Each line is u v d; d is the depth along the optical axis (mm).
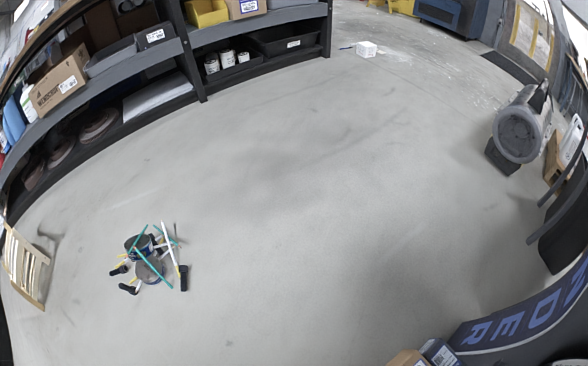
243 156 862
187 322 495
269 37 1400
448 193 711
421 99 1086
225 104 1101
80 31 818
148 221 692
